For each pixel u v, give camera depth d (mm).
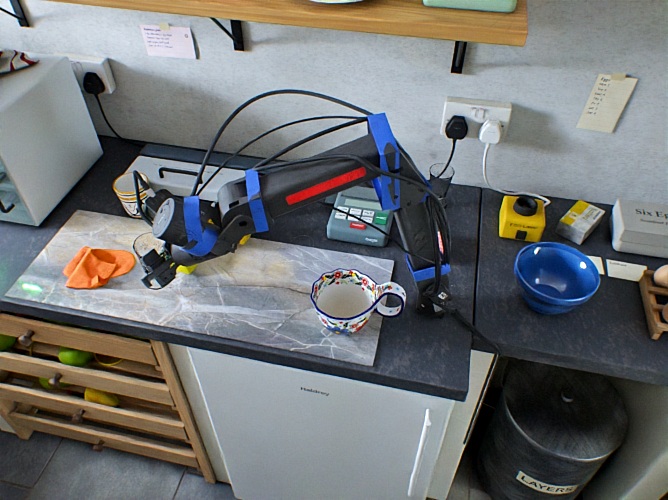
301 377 1108
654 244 1199
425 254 968
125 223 1310
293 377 1115
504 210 1254
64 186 1367
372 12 953
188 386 1364
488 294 1153
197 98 1425
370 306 1067
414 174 809
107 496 1749
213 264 1214
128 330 1119
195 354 1141
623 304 1132
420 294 1037
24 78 1233
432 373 1020
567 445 1391
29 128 1223
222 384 1205
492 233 1283
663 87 1138
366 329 1087
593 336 1077
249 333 1083
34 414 1831
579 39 1110
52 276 1193
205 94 1410
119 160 1494
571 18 1086
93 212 1339
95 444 1869
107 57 1402
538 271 1159
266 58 1297
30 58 1300
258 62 1311
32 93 1216
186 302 1139
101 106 1454
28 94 1205
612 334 1080
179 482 1778
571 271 1133
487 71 1199
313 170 796
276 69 1311
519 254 1106
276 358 1064
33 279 1187
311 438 1289
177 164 1370
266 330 1087
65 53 1411
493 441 1612
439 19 930
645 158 1255
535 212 1237
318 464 1381
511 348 1070
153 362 1297
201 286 1169
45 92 1254
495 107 1215
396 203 841
